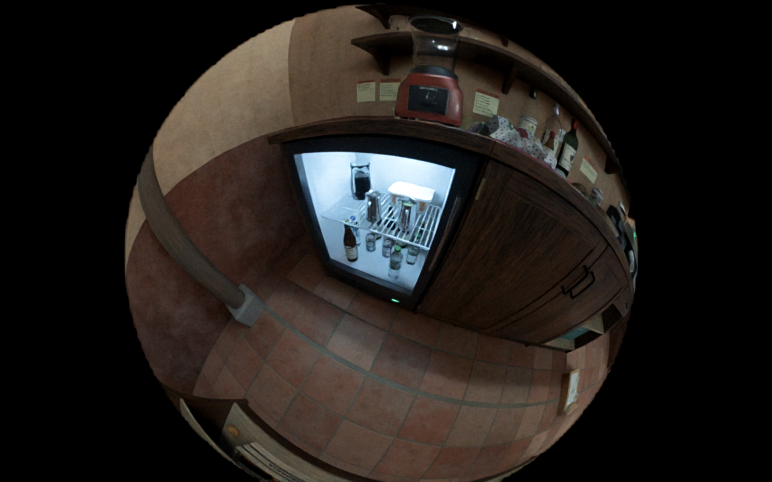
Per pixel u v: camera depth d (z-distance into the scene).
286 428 0.368
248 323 0.699
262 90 0.358
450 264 0.443
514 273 0.352
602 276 0.136
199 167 0.319
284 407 0.456
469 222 0.321
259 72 0.234
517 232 0.274
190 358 0.333
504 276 0.378
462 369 0.638
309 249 1.200
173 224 0.227
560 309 0.320
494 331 0.623
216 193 0.481
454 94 0.187
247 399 0.415
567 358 0.456
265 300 0.874
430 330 0.806
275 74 0.329
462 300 0.554
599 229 0.103
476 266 0.407
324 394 0.551
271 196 0.858
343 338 0.769
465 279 0.465
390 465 0.271
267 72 0.275
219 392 0.357
